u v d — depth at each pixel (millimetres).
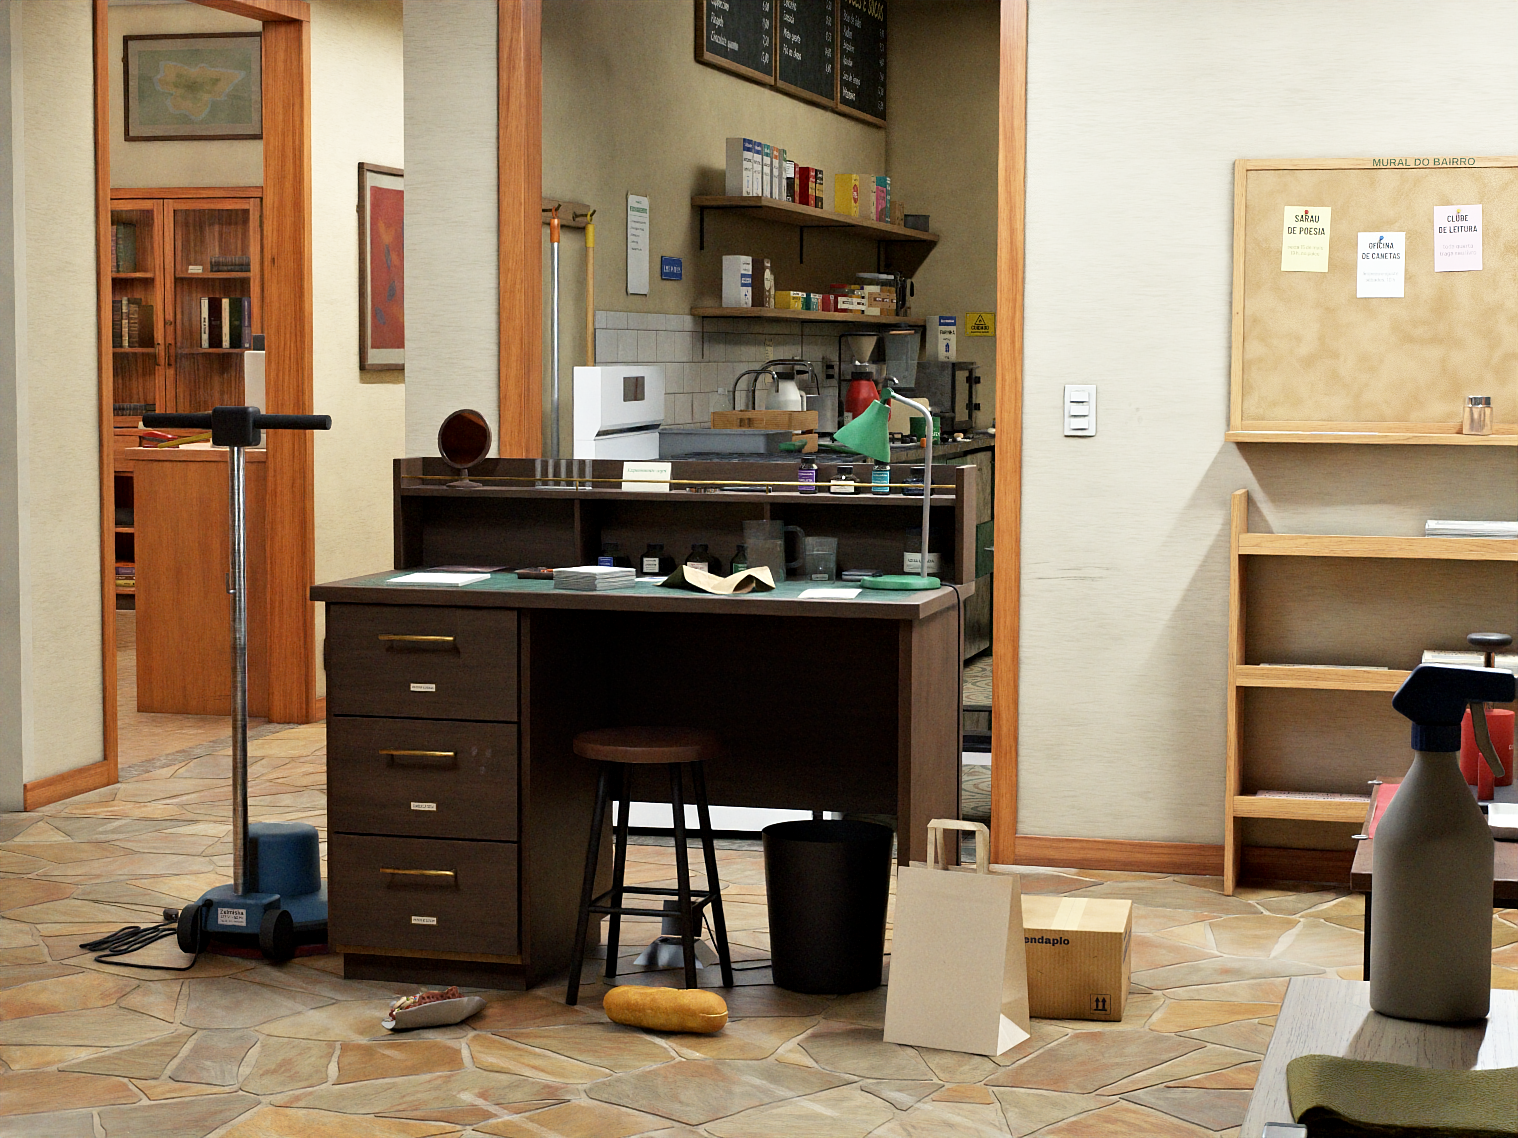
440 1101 4494
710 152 9120
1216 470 6406
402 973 5331
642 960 5508
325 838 6919
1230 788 6214
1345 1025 1824
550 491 5557
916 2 11656
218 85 13152
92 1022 5007
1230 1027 5014
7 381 7205
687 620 5607
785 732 5571
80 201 7501
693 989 4947
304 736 8737
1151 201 6397
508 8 6755
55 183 7368
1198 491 6420
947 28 11630
